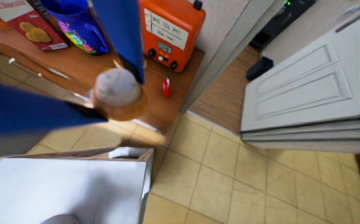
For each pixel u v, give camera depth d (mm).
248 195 1081
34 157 289
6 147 704
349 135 559
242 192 1079
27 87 1005
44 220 234
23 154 823
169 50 290
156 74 351
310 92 774
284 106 912
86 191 266
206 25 367
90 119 63
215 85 1504
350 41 685
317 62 813
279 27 1627
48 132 918
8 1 204
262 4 268
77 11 270
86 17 237
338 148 671
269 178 1190
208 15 341
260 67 1435
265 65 1584
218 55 435
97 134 990
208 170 1084
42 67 385
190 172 1043
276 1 264
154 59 372
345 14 933
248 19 303
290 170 1281
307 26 1265
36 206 240
